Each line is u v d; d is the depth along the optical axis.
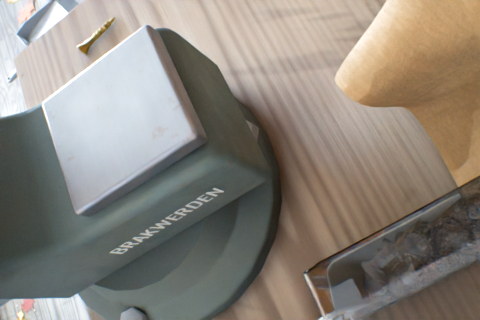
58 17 1.689
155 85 0.195
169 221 0.222
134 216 0.202
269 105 0.280
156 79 0.196
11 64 1.741
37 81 0.360
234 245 0.250
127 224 0.205
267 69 0.286
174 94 0.191
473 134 0.232
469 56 0.199
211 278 0.251
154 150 0.189
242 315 0.260
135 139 0.194
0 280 0.200
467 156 0.230
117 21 0.341
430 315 0.224
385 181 0.246
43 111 0.227
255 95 0.285
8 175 0.212
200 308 0.254
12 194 0.208
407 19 0.192
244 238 0.250
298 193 0.262
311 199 0.259
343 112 0.262
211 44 0.305
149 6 0.332
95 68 0.210
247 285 0.259
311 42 0.279
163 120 0.190
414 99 0.225
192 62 0.219
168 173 0.196
